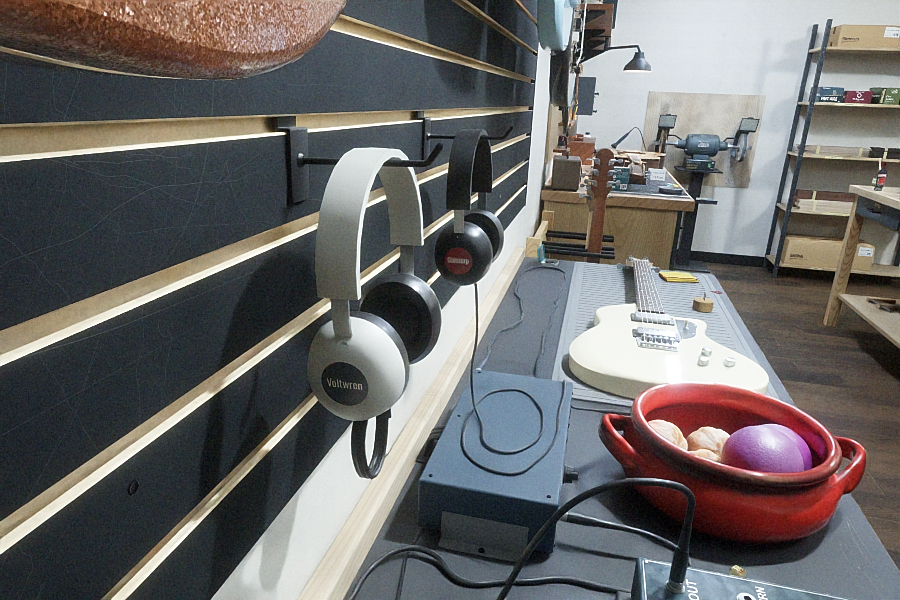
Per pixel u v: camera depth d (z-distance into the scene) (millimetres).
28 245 245
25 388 251
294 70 436
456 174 709
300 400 507
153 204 312
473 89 1020
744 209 5215
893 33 4347
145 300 315
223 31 152
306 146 459
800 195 4912
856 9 4613
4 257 235
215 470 395
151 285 337
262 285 426
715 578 566
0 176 230
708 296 1672
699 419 939
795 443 784
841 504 813
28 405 253
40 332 271
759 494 699
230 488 417
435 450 764
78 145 280
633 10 4974
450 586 651
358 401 420
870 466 2376
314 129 483
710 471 702
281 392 472
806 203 4795
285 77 425
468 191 707
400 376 424
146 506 333
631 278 1811
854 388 3044
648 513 780
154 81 303
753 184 5141
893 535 1991
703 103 5046
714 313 1535
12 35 104
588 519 703
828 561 709
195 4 140
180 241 335
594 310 1522
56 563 277
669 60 5019
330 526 660
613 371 1079
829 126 4882
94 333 283
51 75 246
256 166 401
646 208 2624
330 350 411
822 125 4892
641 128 5223
